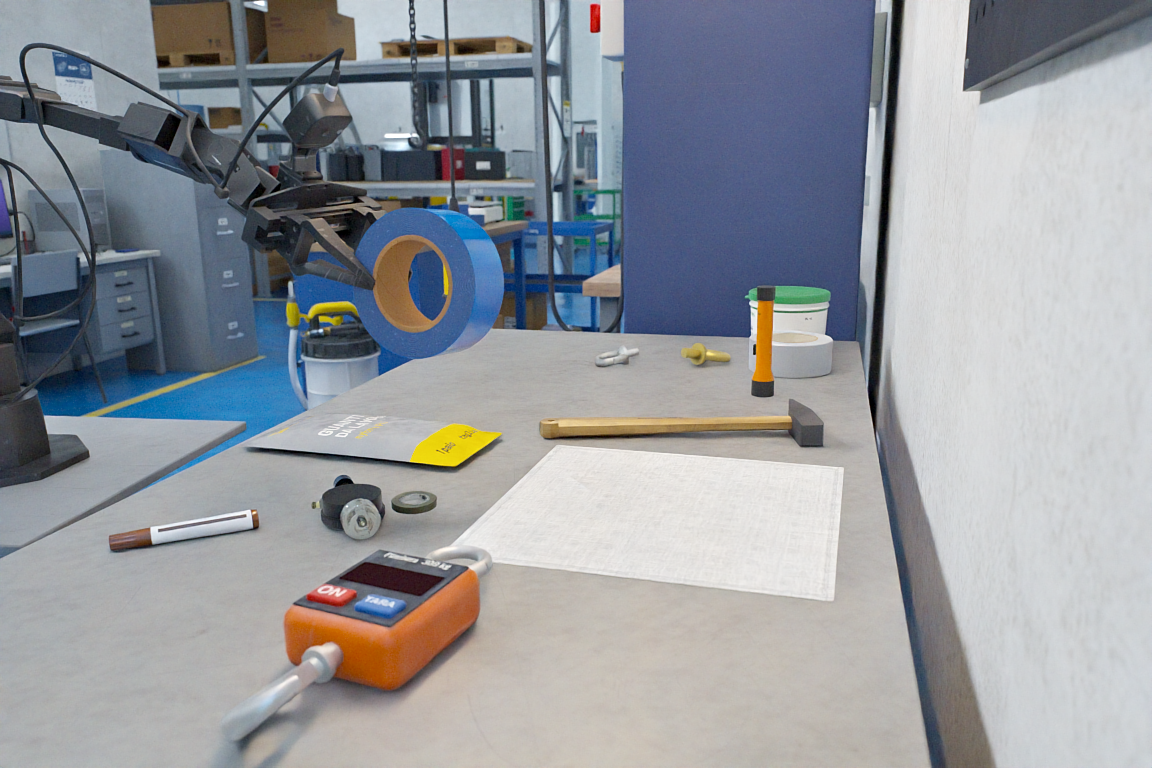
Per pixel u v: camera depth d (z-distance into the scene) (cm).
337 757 50.7
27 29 530.9
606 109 1326.0
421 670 59.3
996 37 61.3
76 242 528.5
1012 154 61.3
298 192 84.5
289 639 58.5
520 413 119.9
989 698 60.0
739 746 51.2
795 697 55.8
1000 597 58.2
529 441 107.8
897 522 128.6
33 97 92.1
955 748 72.0
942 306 92.6
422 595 59.7
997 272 64.5
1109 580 37.4
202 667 59.9
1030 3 51.2
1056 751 43.8
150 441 118.9
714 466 97.9
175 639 63.5
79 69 568.5
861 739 51.7
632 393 129.5
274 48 856.5
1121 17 36.4
